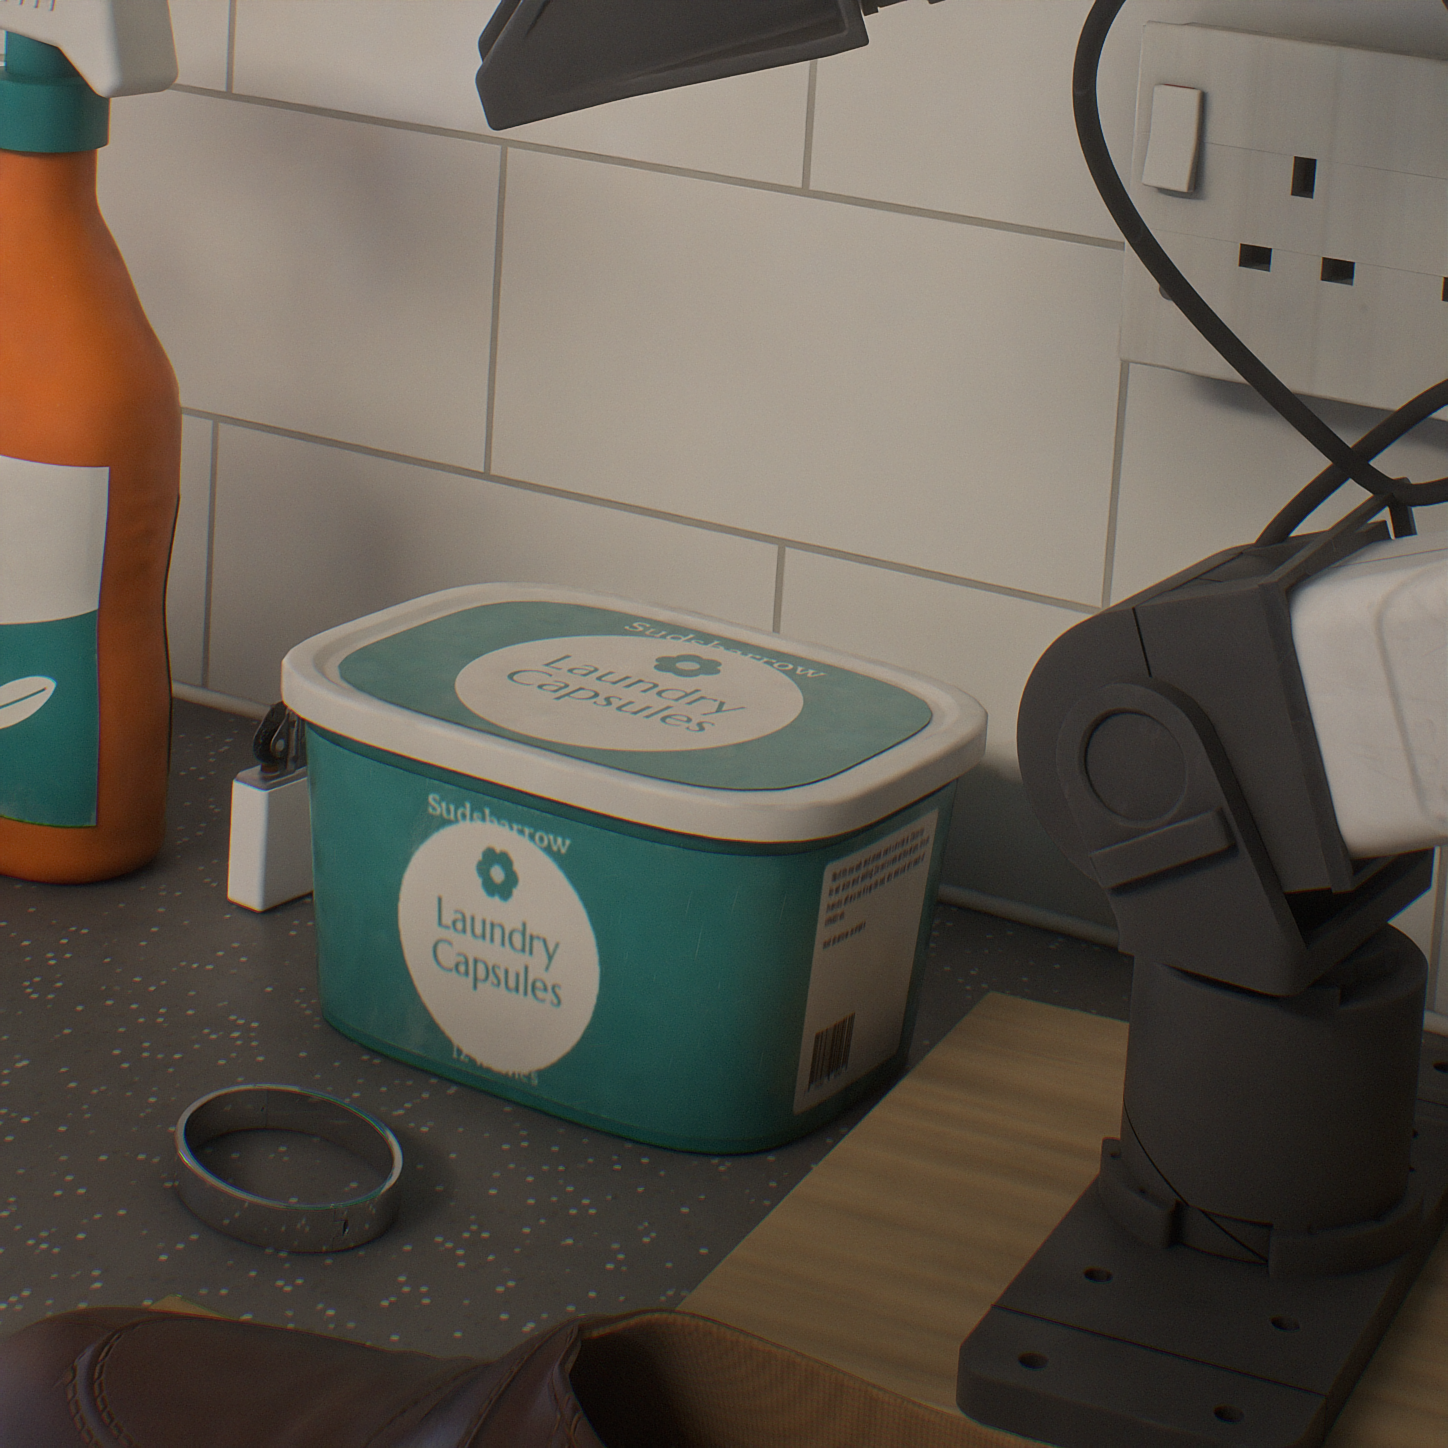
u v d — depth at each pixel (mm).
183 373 1117
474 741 843
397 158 1070
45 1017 890
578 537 1053
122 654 968
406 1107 854
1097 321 967
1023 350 978
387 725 856
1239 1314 734
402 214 1071
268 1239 781
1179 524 961
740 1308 743
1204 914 739
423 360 1073
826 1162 811
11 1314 747
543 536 1059
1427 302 895
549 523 1058
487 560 1070
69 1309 751
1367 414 933
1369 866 738
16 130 958
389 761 863
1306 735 731
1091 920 986
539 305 1052
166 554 977
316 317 1090
